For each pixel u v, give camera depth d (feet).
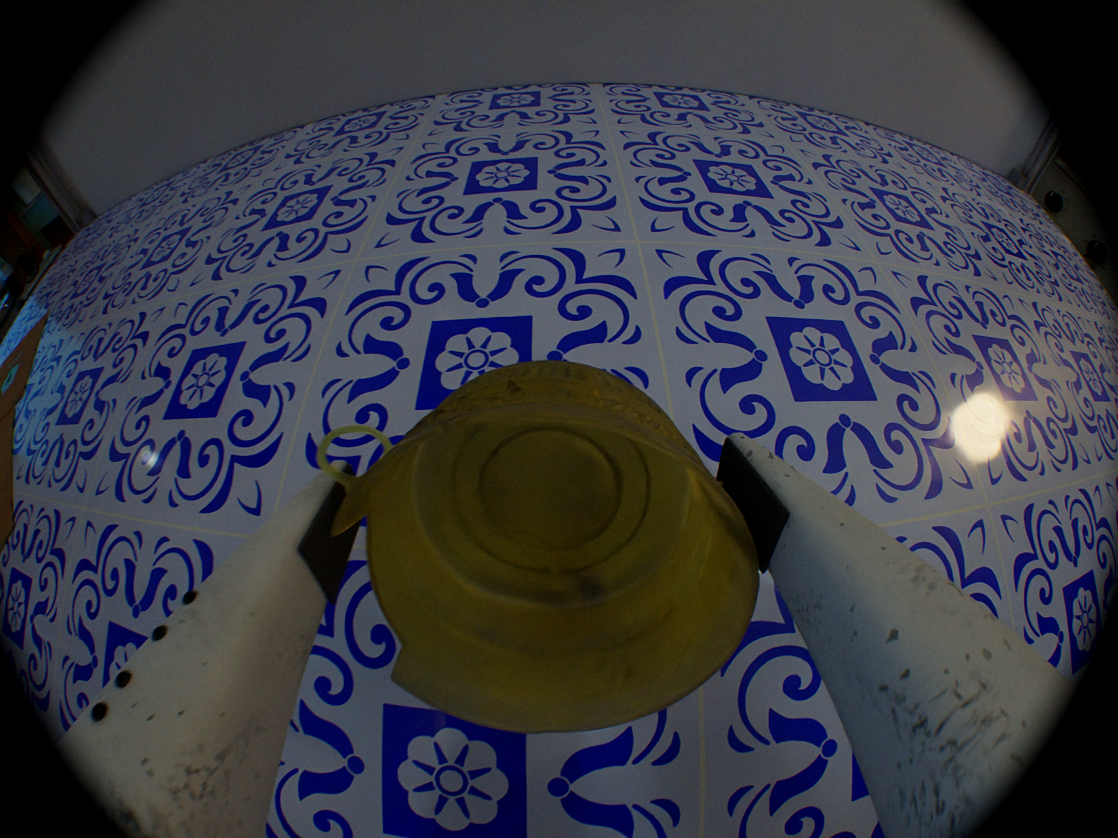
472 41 1.208
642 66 1.298
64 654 0.424
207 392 0.708
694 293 0.756
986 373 0.645
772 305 0.738
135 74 0.921
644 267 0.795
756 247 0.825
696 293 0.756
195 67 1.027
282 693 0.171
